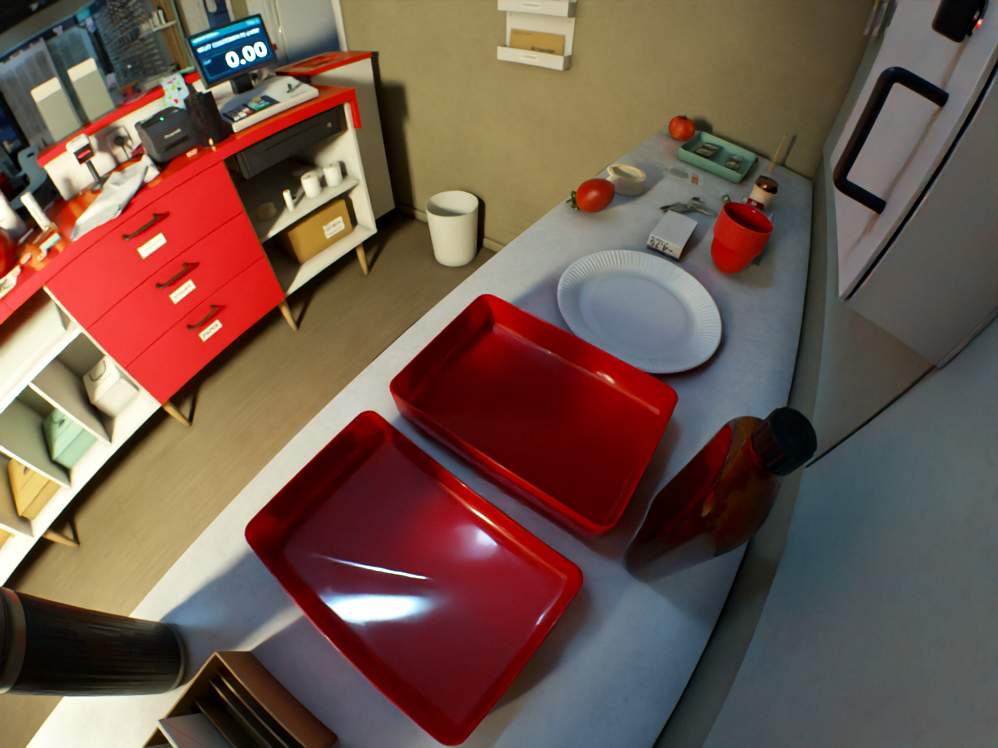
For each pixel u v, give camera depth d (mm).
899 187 132
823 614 155
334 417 411
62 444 913
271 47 1028
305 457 382
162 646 229
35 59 2514
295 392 1483
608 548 338
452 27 1217
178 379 1163
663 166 792
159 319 1010
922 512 124
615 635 293
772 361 470
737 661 230
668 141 893
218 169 951
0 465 817
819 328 441
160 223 878
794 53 712
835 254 423
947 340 139
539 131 1379
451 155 1717
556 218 637
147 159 910
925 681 74
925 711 66
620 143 1232
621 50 989
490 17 1117
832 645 134
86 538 1041
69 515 1080
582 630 296
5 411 761
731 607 295
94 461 982
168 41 2254
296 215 1329
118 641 186
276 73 1341
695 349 464
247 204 1405
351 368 1557
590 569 327
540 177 1535
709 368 460
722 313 518
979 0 58
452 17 1183
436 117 1596
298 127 1103
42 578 906
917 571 109
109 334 873
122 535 1077
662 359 459
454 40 1258
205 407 1425
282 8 1708
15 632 107
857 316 292
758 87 838
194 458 1290
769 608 208
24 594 133
